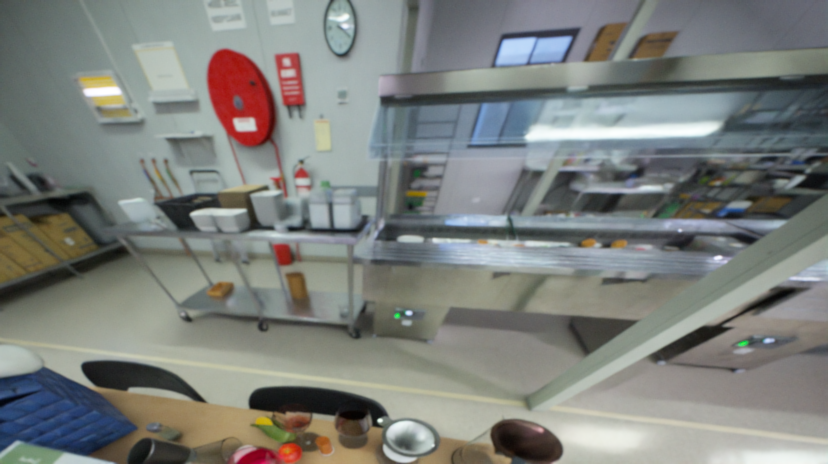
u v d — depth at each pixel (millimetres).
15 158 2726
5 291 2885
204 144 2357
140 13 1810
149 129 2411
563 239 1564
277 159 2405
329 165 2406
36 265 2749
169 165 2658
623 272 1056
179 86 2105
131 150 2597
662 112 3090
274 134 2276
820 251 596
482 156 3738
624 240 1510
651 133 3252
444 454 597
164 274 3176
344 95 1975
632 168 3240
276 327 2253
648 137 3287
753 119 2906
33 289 2939
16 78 2254
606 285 1324
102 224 3261
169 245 3574
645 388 1643
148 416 697
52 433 520
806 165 2964
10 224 2523
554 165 2080
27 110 2452
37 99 2361
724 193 3622
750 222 1491
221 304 2152
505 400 1593
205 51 1913
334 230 1405
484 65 3020
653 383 1673
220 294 2237
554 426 1450
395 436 493
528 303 1506
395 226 1691
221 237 1449
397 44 1730
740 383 1656
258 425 612
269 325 2279
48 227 2769
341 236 1337
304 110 2102
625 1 2528
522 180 3898
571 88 889
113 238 3421
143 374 826
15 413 453
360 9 1636
